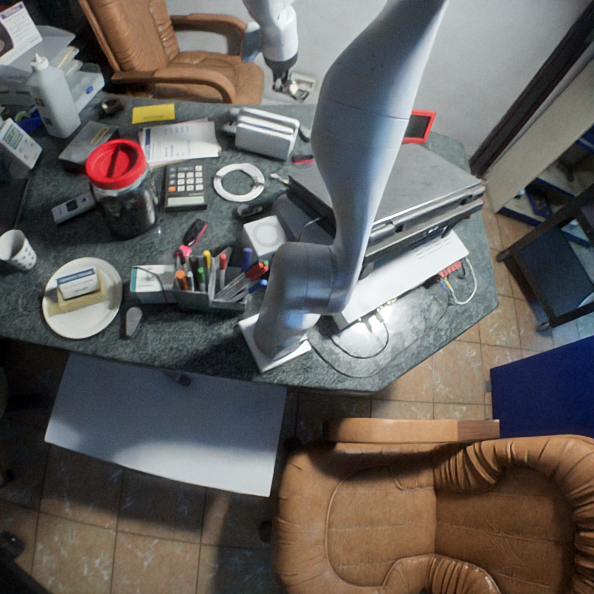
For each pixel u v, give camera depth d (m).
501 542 0.672
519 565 0.604
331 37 1.513
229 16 1.361
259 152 0.890
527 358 1.393
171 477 0.817
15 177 0.710
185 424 0.883
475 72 1.563
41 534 0.927
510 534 0.663
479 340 1.701
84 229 0.704
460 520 0.804
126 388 0.881
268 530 1.064
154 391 0.898
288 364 0.695
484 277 0.914
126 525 1.032
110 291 0.661
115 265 0.690
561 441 0.623
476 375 1.614
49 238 0.674
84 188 0.744
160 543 1.036
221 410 0.922
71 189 0.735
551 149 1.610
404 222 0.617
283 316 0.448
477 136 1.982
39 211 0.692
